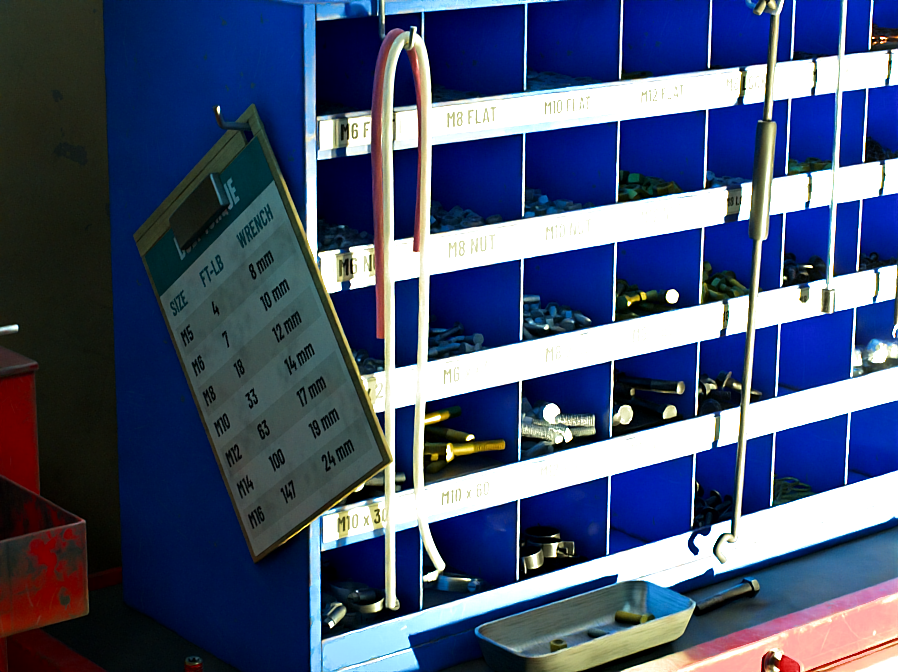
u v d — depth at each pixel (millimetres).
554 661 1798
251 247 1706
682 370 1998
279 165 1682
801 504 2107
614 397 2033
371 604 1817
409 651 1825
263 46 1674
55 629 1936
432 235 1749
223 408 1773
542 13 1913
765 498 2089
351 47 1783
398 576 1847
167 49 1785
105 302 2135
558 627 1900
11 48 2017
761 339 2061
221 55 1723
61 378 2122
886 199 2190
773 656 1903
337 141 1669
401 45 1643
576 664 1819
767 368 2061
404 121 1706
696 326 1962
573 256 1930
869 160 2103
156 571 1936
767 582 2059
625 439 1936
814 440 2173
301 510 1706
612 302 1899
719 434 2010
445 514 1819
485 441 1860
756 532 2073
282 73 1660
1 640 1608
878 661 1976
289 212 1660
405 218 1761
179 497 1883
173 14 1769
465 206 1869
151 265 1828
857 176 2058
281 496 1725
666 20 1944
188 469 1864
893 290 2125
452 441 1894
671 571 2009
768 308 2017
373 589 1844
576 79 1869
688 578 2026
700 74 1902
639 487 2069
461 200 1872
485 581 1900
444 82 1865
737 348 2088
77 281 2111
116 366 1935
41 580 1402
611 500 2104
